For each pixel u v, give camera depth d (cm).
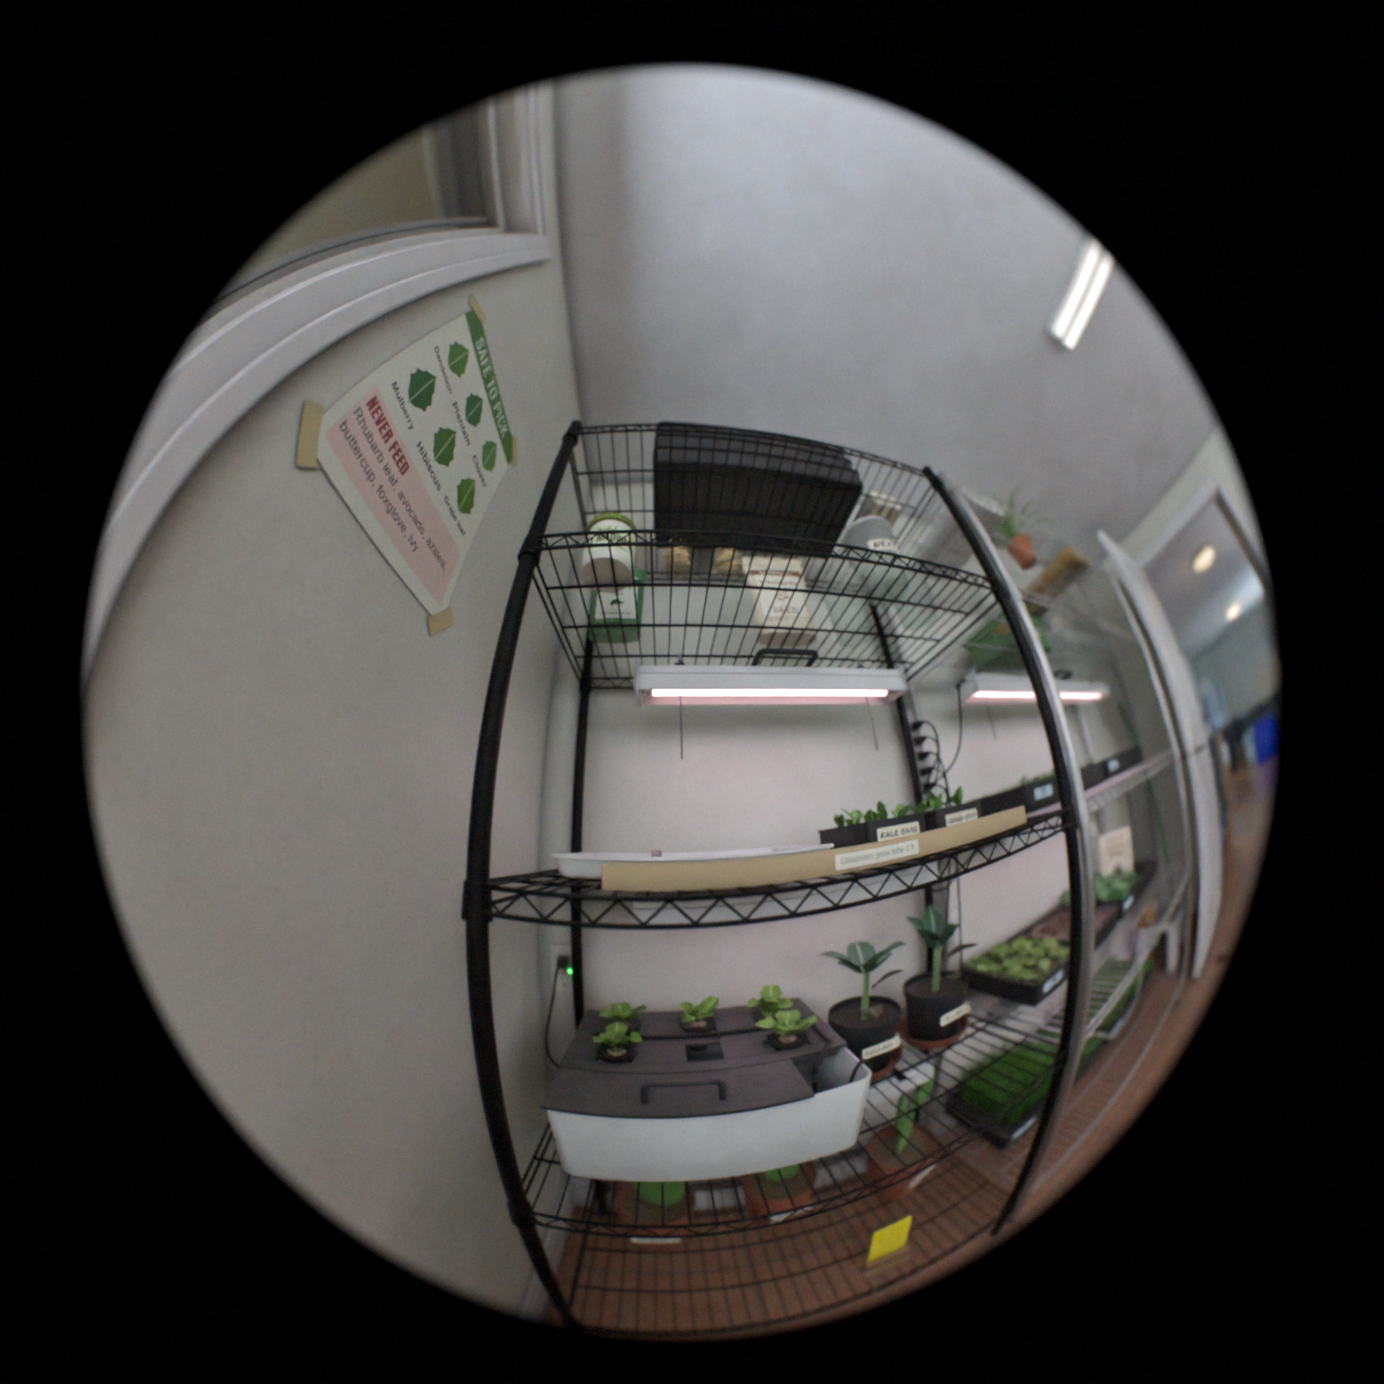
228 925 6.6
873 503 74.8
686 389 88.1
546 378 59.7
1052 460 77.3
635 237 42.7
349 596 21.7
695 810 78.7
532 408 56.2
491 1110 18.4
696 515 82.3
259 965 7.9
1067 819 32.6
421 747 34.0
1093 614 128.3
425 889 31.2
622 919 68.6
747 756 84.0
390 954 22.6
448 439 32.0
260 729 12.7
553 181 22.5
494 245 21.3
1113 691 105.6
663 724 86.0
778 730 86.9
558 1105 24.4
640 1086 30.4
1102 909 42.3
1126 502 70.1
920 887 29.8
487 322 30.8
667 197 32.1
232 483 7.1
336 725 20.9
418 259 12.0
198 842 6.1
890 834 47.6
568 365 72.4
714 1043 42.2
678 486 74.2
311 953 13.2
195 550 5.6
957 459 96.3
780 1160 21.7
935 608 59.5
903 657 92.8
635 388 87.0
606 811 77.5
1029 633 46.8
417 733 33.3
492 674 36.6
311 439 12.7
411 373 21.2
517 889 28.6
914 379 72.8
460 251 16.5
